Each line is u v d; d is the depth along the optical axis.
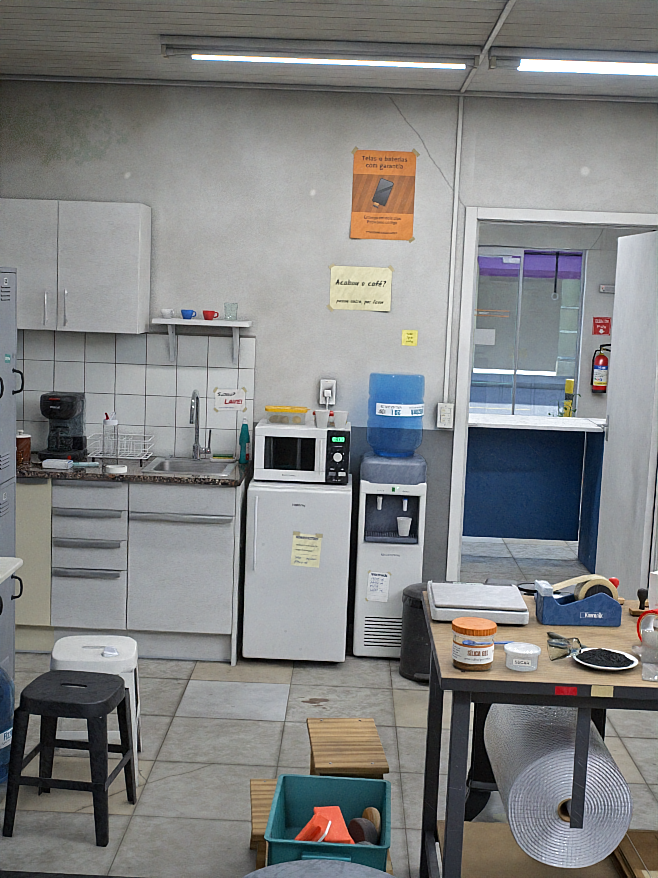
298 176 5.646
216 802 3.979
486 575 7.325
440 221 5.656
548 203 5.633
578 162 5.605
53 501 5.324
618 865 3.161
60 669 4.019
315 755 3.356
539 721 2.956
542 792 2.772
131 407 5.800
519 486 7.841
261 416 5.797
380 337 5.734
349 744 3.447
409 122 5.601
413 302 5.708
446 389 5.747
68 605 5.384
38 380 5.794
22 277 5.438
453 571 5.860
